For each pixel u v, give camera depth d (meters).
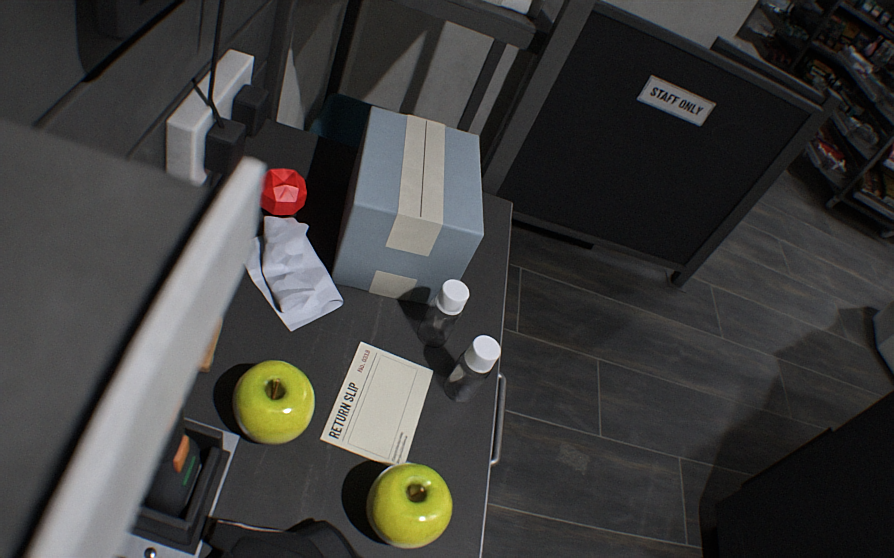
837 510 1.185
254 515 0.491
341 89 1.862
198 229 0.155
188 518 0.434
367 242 0.631
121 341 0.127
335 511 0.518
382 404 0.603
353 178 0.695
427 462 0.579
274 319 0.627
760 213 3.108
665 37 1.573
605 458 1.748
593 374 1.949
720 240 2.196
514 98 1.782
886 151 3.448
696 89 1.694
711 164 1.892
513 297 2.057
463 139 0.720
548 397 1.829
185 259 0.130
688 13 1.632
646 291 2.318
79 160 0.156
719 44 1.658
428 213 0.613
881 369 2.582
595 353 2.013
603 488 1.677
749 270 2.689
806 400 2.231
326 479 0.535
